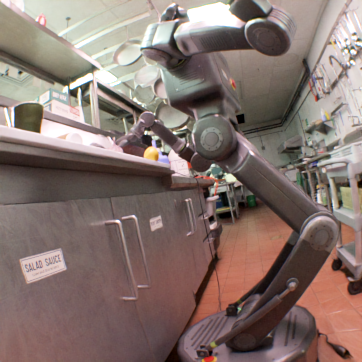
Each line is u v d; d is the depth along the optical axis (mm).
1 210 320
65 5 1718
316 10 2271
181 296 1027
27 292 317
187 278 1168
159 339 712
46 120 886
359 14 1708
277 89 5273
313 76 3049
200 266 1712
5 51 944
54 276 400
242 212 6915
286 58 3734
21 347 265
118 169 767
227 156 686
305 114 5051
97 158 612
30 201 444
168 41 545
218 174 6282
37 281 352
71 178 601
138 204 850
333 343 702
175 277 1017
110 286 569
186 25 529
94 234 571
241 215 6302
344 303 960
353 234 2031
